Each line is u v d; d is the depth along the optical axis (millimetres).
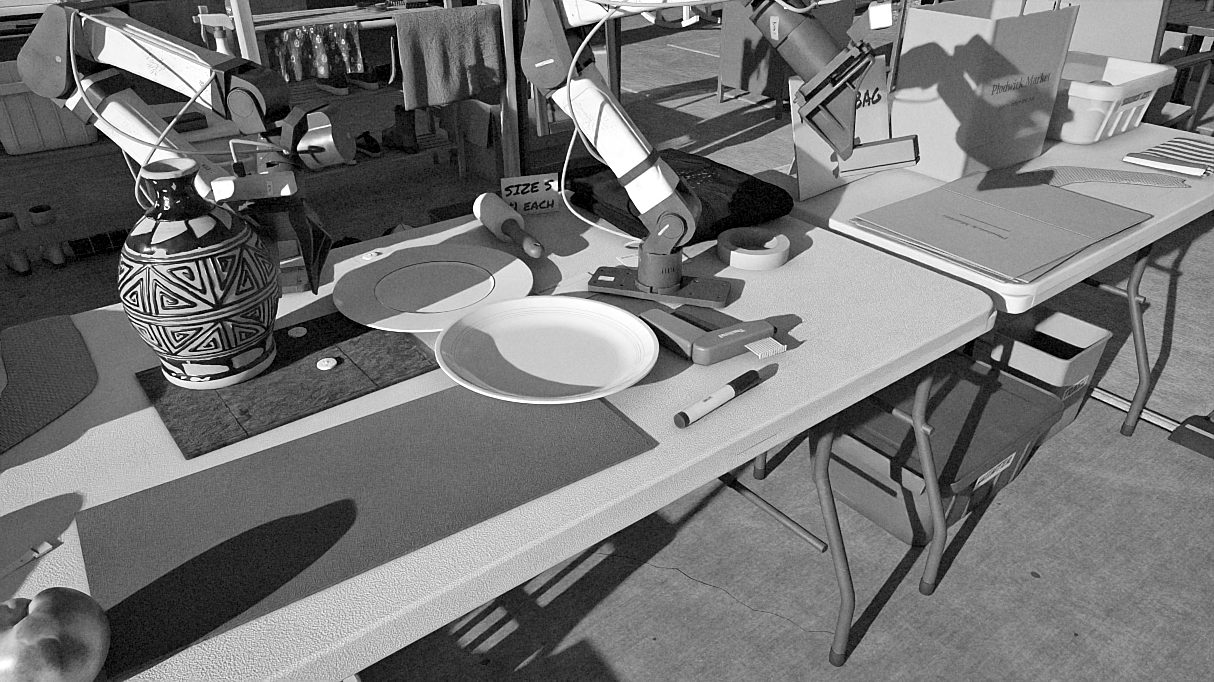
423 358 1041
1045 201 1487
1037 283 1247
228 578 723
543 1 1005
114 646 661
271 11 6626
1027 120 1684
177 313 900
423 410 945
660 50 6486
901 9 5074
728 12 4814
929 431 1560
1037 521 1883
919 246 1353
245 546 757
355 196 3664
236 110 1034
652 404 963
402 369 1019
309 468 854
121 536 767
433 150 3717
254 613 690
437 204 3585
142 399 967
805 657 1559
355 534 771
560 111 3320
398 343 1073
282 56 2637
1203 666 1546
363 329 1104
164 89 2885
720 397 951
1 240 2804
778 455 2087
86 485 835
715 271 1275
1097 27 3024
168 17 4878
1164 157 1756
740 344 1049
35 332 1093
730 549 1802
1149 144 1857
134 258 894
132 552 750
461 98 3064
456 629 1612
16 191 3698
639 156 1099
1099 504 1933
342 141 1071
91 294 2834
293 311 1156
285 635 675
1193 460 2077
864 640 1593
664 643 1585
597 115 1084
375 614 694
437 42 2920
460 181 3841
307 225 1040
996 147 1653
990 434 1809
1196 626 1626
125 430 915
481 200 1403
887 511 1816
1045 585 1717
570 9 1019
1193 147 1820
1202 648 1581
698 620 1633
